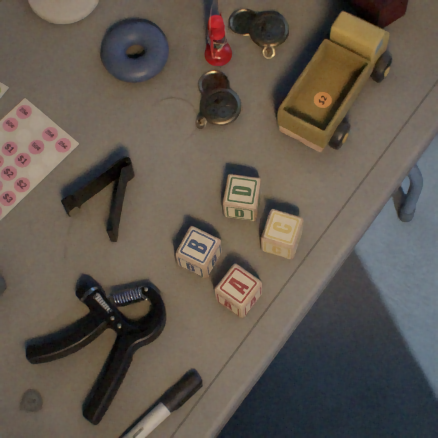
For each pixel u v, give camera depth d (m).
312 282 1.076
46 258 1.102
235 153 1.145
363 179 1.124
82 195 1.110
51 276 1.093
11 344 1.063
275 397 1.767
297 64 1.190
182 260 1.061
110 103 1.179
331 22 1.212
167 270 1.090
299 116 1.119
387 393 1.761
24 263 1.101
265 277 1.081
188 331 1.060
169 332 1.061
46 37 1.222
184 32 1.215
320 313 1.827
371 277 1.851
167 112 1.171
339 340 1.804
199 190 1.128
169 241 1.104
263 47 1.201
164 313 1.045
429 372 1.773
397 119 1.153
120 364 1.022
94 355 1.054
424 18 1.208
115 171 1.121
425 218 1.894
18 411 1.033
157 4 1.234
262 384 1.778
